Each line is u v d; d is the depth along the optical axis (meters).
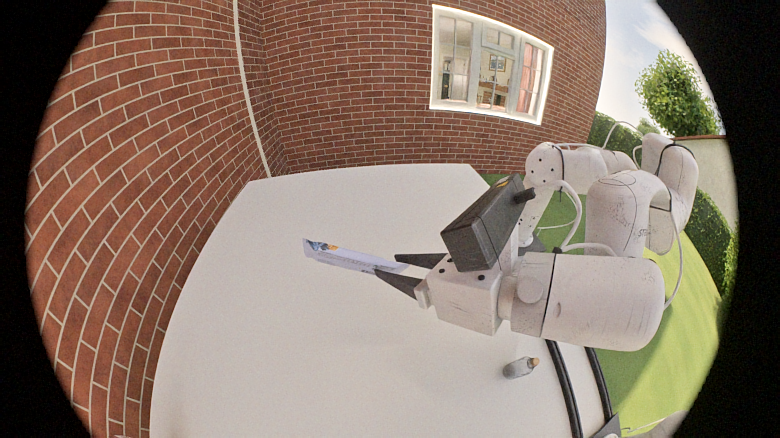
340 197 0.777
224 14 0.531
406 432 0.241
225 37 0.667
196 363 0.289
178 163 0.605
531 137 2.161
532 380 0.275
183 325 0.355
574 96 1.637
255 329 0.389
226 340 0.355
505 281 0.144
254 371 0.313
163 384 0.206
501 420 0.228
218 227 0.669
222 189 0.997
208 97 0.731
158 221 0.498
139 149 0.353
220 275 0.498
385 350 0.370
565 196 2.190
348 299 0.461
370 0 1.027
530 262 0.131
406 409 0.277
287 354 0.354
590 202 0.120
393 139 2.105
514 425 0.212
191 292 0.440
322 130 1.925
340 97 1.712
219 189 0.966
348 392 0.303
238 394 0.265
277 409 0.260
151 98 0.336
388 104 1.824
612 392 0.428
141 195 0.398
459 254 0.112
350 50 1.388
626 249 0.086
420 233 0.621
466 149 2.265
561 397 0.220
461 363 0.337
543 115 1.917
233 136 1.077
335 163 2.217
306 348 0.368
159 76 0.327
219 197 0.967
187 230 0.686
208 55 0.595
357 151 2.154
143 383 0.207
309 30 1.172
